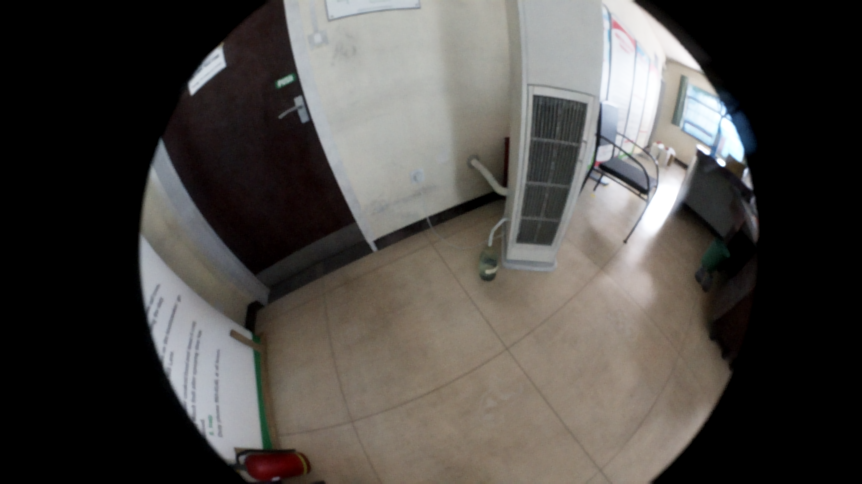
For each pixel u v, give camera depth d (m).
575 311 0.849
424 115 0.878
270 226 0.915
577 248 1.126
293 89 0.552
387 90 0.705
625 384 0.527
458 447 0.509
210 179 0.504
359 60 0.542
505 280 1.040
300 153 0.792
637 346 0.628
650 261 0.946
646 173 0.742
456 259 1.180
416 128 0.909
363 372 0.756
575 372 0.647
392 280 1.120
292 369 0.737
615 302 0.827
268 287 1.127
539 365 0.709
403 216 1.240
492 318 0.901
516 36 0.367
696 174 0.959
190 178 0.394
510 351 0.777
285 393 0.631
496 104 0.997
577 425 0.479
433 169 1.125
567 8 0.194
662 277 0.838
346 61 0.518
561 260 1.081
